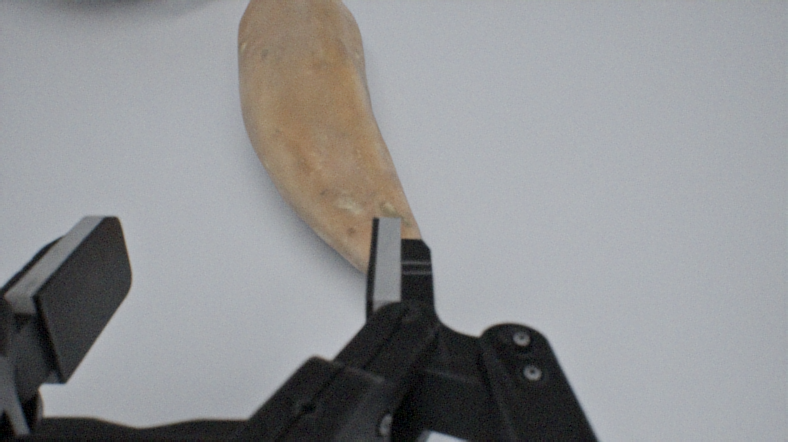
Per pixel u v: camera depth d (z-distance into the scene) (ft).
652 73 0.981
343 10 0.933
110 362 0.788
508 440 0.289
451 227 0.855
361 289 0.814
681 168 0.876
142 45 1.127
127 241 0.890
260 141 0.811
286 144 0.778
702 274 0.785
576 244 0.824
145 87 1.065
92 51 1.130
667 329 0.749
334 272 0.832
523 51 1.034
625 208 0.848
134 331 0.809
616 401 0.707
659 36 1.025
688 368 0.721
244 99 0.848
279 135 0.785
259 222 0.888
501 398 0.307
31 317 0.396
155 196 0.931
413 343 0.345
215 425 0.301
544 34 1.052
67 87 1.082
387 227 0.472
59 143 1.009
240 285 0.834
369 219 0.727
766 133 0.897
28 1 1.231
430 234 0.852
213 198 0.919
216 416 0.738
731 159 0.878
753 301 0.759
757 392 0.700
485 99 0.982
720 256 0.796
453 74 1.018
